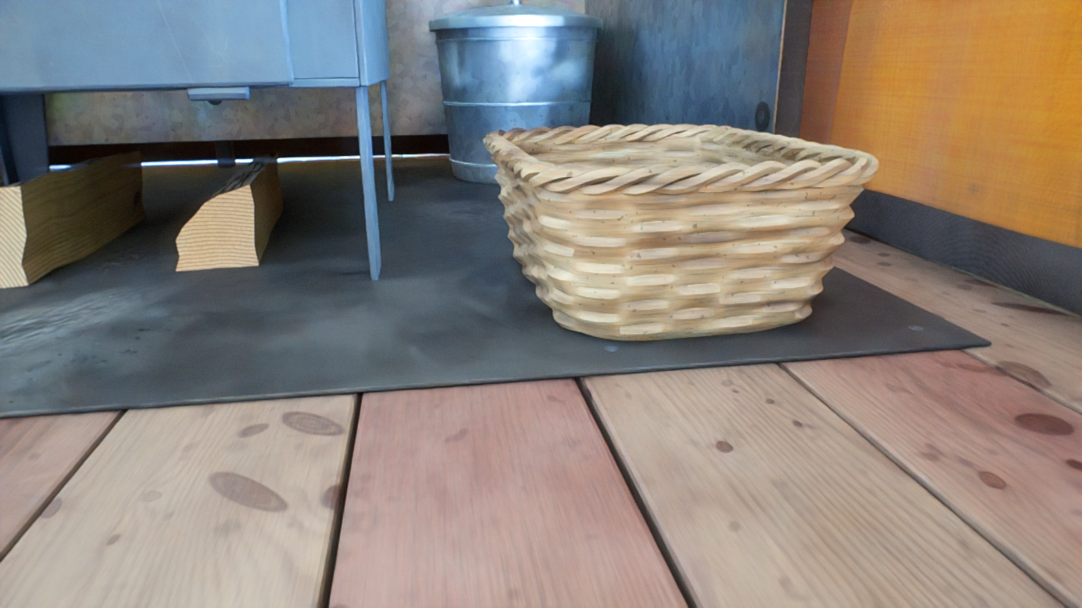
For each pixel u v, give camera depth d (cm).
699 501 28.1
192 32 46.3
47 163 84.6
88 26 45.3
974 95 55.9
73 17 45.0
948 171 59.3
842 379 38.9
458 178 106.1
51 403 36.1
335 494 28.9
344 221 78.2
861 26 69.5
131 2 45.2
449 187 99.4
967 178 57.1
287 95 119.5
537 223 43.5
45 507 28.6
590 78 102.3
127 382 38.5
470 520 27.2
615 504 28.1
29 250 55.6
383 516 27.4
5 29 44.6
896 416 34.7
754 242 40.9
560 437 33.2
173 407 36.4
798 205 40.0
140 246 68.0
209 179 109.4
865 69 68.9
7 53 45.1
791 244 41.0
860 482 29.3
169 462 31.3
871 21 67.8
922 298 51.9
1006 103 52.6
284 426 34.4
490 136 55.3
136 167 75.7
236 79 47.6
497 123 97.6
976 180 56.1
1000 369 40.1
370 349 42.7
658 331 42.1
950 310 49.4
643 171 36.9
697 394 37.3
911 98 63.5
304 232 73.2
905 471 30.6
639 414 35.2
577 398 37.1
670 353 41.6
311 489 29.2
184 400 36.4
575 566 24.6
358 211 83.6
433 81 122.3
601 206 38.3
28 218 54.7
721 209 39.2
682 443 32.5
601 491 29.0
